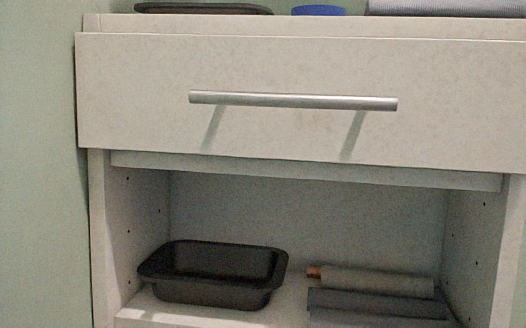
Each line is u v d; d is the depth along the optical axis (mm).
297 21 374
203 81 378
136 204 505
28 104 343
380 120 359
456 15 358
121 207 469
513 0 349
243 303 479
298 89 365
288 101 325
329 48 356
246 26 382
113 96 393
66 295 411
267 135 376
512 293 382
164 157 427
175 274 570
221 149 385
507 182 371
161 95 386
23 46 333
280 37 361
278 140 375
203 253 584
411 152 359
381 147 362
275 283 472
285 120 372
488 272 401
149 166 431
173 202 614
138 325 463
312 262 595
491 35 351
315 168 404
